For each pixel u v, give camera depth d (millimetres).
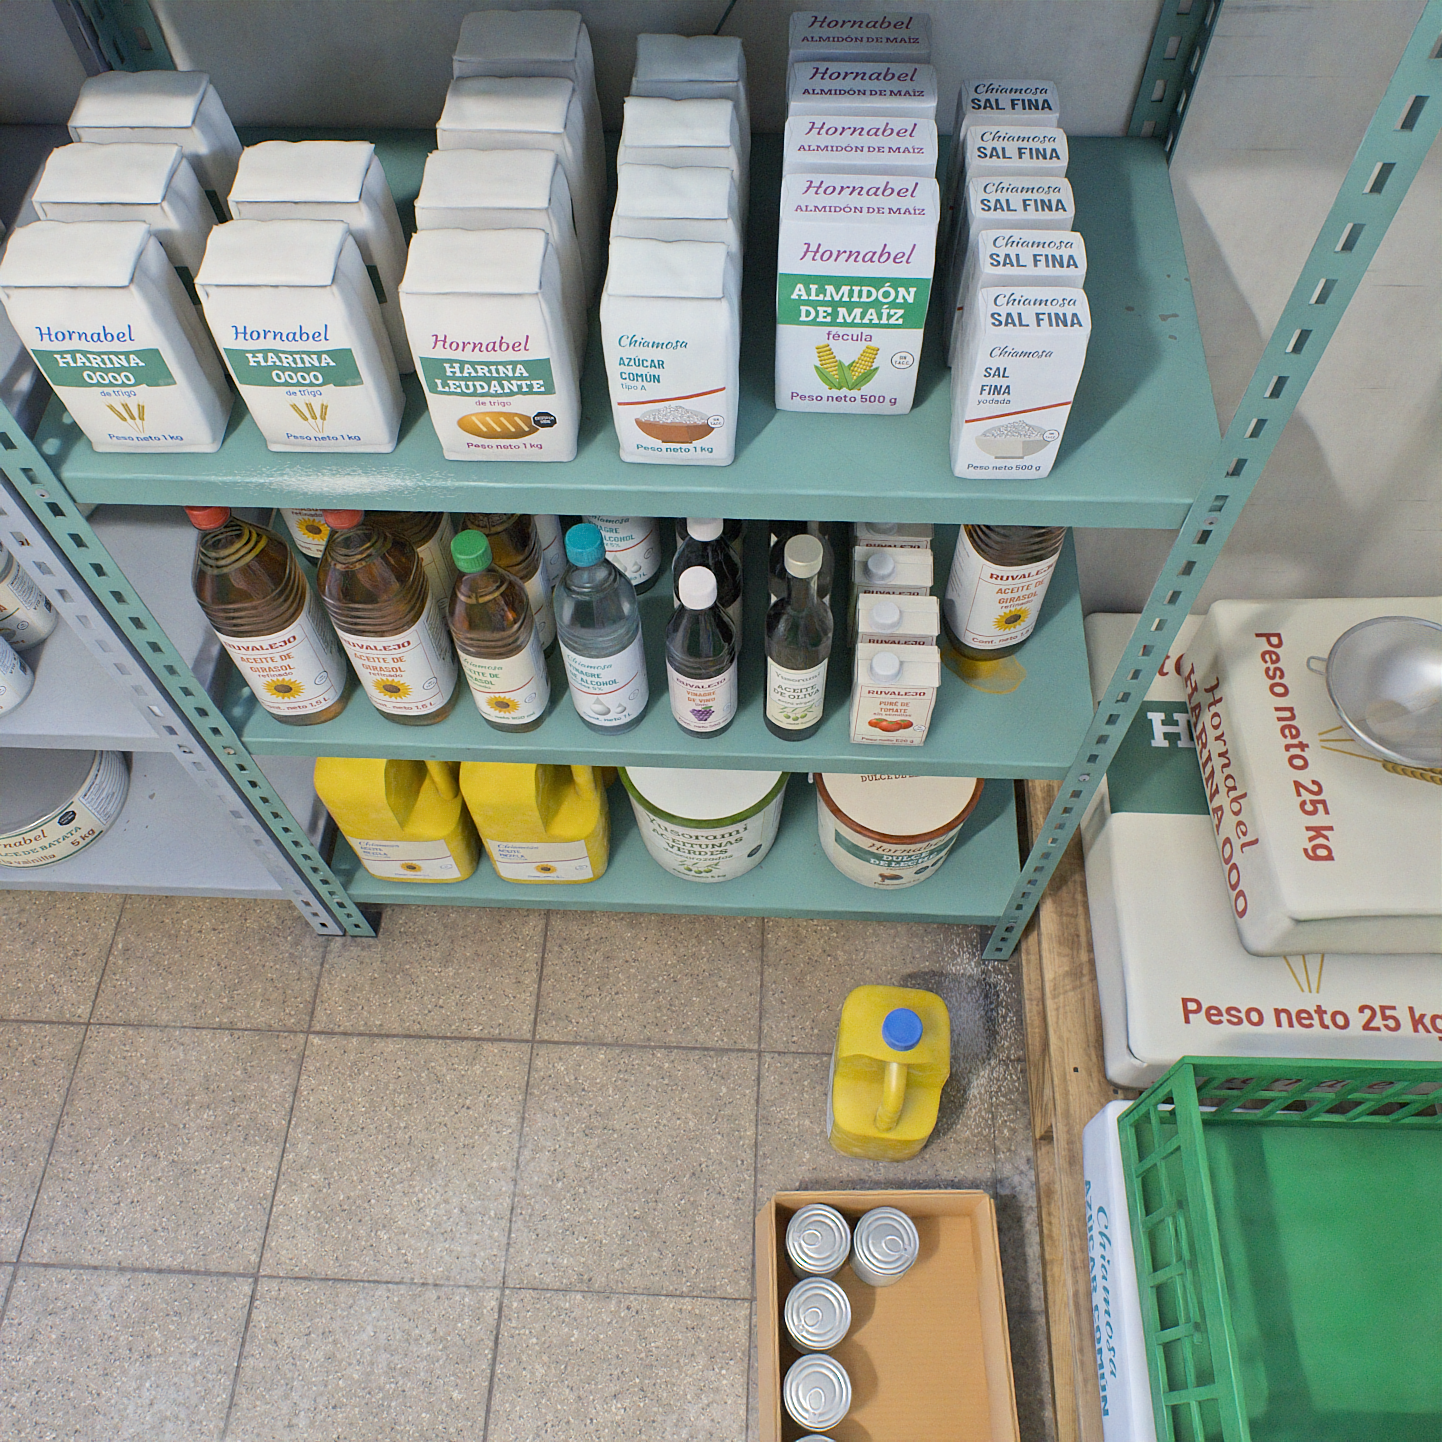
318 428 924
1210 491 899
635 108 895
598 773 1561
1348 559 1626
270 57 1103
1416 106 675
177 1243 1575
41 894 1812
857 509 941
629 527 1268
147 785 1725
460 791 1552
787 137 863
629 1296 1536
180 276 910
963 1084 1654
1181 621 1036
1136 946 1436
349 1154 1625
